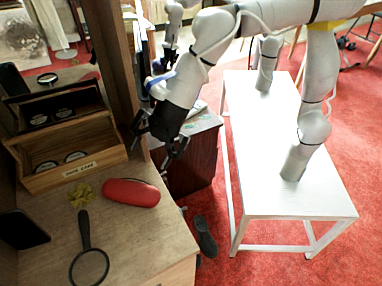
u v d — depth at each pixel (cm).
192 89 50.8
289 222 144.1
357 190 159.3
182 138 55.7
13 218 46.6
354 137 193.0
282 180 103.7
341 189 100.5
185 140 54.8
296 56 285.5
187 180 144.4
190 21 343.0
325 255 131.1
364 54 288.2
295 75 256.6
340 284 121.7
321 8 50.2
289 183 102.6
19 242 52.7
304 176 105.1
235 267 127.0
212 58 48.4
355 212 93.4
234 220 145.1
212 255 127.9
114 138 78.7
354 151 182.8
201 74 49.8
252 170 107.4
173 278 63.4
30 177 60.2
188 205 152.0
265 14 47.8
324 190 100.2
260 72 141.0
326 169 107.7
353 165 173.6
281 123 128.6
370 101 225.3
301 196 98.3
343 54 264.9
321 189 100.5
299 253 131.8
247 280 122.8
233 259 129.8
